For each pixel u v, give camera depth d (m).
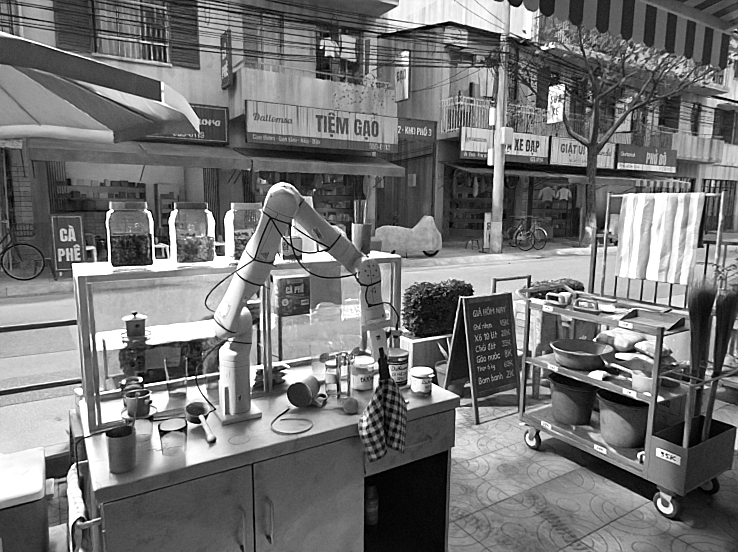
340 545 1.591
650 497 2.646
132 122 3.042
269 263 1.445
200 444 1.409
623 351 4.381
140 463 1.304
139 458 1.330
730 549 2.249
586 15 2.323
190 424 1.536
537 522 2.430
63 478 2.783
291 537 1.491
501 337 3.677
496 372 3.630
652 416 2.459
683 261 4.408
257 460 1.394
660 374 2.443
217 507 1.356
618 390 2.603
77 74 1.642
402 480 2.080
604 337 4.486
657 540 2.306
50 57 1.574
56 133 3.182
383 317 1.521
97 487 1.193
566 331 4.215
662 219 4.537
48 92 2.763
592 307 2.990
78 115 3.022
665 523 2.430
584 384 3.184
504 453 3.102
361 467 1.594
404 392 1.810
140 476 1.243
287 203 1.363
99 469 1.273
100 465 1.293
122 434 1.307
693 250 4.335
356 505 1.604
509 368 3.700
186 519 1.315
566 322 4.202
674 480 2.391
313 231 1.455
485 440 3.271
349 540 1.607
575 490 2.705
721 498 2.642
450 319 4.307
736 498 2.643
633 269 4.771
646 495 2.664
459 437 3.310
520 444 3.220
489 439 3.285
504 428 3.449
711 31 2.899
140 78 1.814
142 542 1.263
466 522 2.426
